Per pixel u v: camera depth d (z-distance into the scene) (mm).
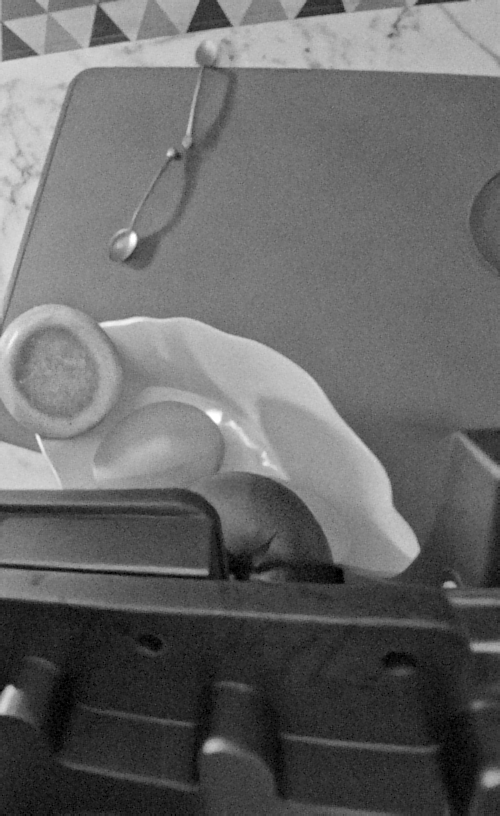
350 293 290
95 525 51
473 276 272
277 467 269
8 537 52
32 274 357
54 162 376
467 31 309
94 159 366
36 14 369
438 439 258
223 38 362
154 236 336
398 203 294
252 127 335
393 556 217
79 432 251
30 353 246
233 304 309
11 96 409
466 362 263
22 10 367
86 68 393
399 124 306
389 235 291
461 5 315
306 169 317
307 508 136
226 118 343
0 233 377
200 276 320
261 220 317
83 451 279
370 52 326
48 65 405
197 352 270
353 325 285
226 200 328
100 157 365
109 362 248
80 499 54
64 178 370
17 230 373
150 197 345
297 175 318
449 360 266
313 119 324
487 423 253
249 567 127
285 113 331
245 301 307
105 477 246
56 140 381
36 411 245
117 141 364
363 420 271
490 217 277
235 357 260
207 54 361
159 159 350
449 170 290
